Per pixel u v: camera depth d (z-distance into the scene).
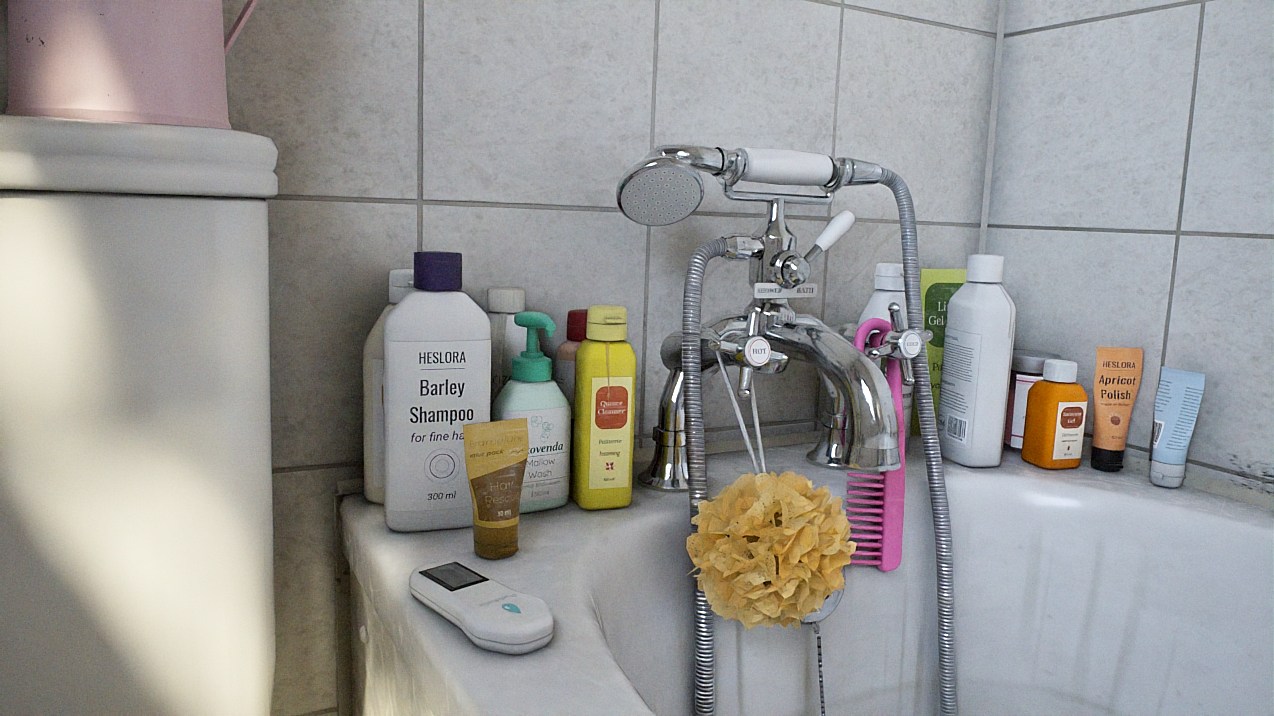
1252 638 0.671
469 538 0.606
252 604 0.510
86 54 0.459
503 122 0.718
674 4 0.775
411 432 0.599
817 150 0.871
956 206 0.972
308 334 0.670
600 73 0.751
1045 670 0.783
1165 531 0.728
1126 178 0.846
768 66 0.830
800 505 0.620
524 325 0.649
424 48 0.680
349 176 0.667
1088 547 0.766
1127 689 0.740
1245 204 0.752
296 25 0.635
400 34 0.670
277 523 0.679
